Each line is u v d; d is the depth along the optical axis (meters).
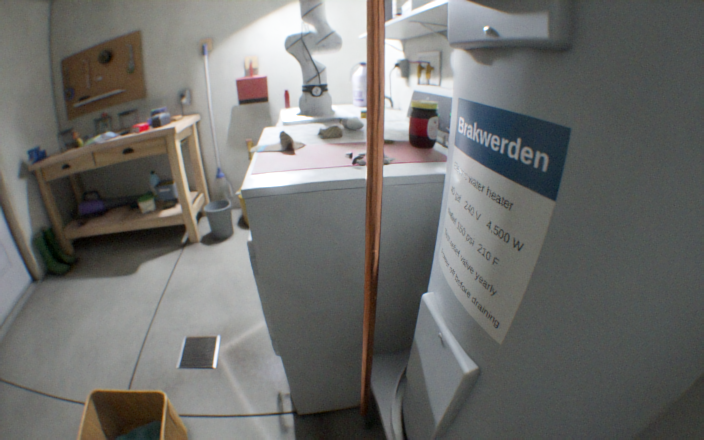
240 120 2.271
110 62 1.715
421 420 0.434
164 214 2.006
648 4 0.068
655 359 0.129
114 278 1.690
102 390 0.740
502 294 0.236
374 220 0.402
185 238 2.175
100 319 1.339
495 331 0.250
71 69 1.605
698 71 0.061
